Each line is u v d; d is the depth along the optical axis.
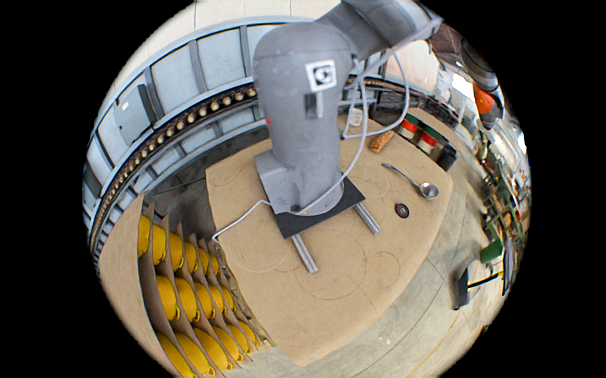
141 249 0.258
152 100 0.421
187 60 0.430
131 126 0.320
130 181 0.489
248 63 0.788
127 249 0.158
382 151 0.627
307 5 0.391
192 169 1.771
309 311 0.265
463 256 0.822
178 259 0.483
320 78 0.131
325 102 0.165
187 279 0.444
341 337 0.216
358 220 0.412
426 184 0.465
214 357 0.177
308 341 0.212
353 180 0.509
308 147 0.244
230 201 0.462
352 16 0.069
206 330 0.302
